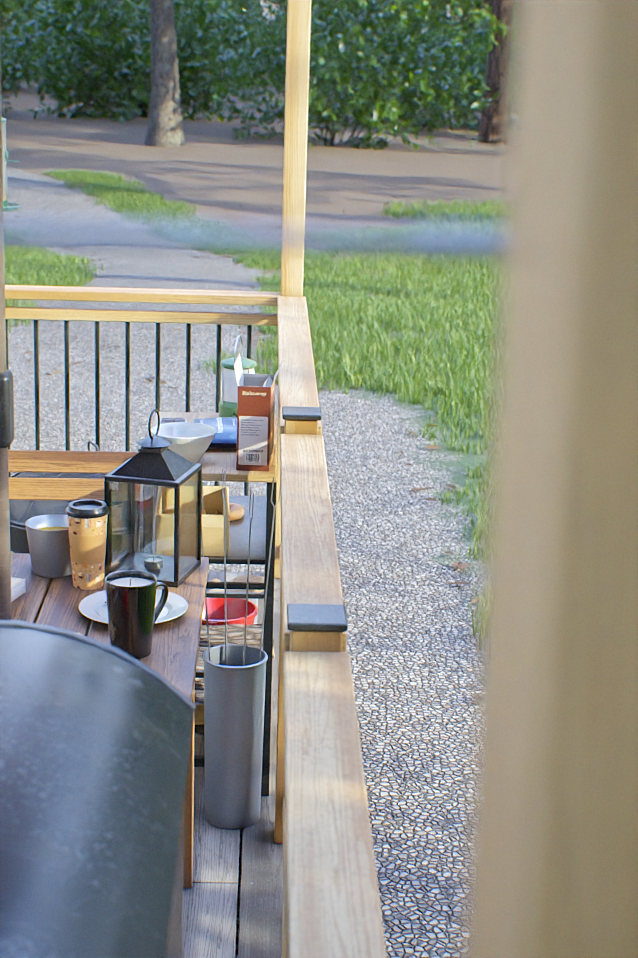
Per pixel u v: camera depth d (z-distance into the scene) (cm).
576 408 23.1
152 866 132.7
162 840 138.0
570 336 22.9
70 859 125.0
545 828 24.8
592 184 22.2
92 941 116.8
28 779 133.8
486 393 839.6
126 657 165.8
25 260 1366.3
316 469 313.0
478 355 940.0
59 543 314.6
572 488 23.4
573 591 23.8
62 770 137.5
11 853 122.1
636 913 25.2
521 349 26.9
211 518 373.1
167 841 138.6
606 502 23.4
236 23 3439.9
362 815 174.8
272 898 342.7
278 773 361.0
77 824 130.5
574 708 24.2
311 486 301.2
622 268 22.5
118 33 3176.7
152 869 132.3
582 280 22.6
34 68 3141.8
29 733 141.7
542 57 25.4
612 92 21.9
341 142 2975.9
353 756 189.1
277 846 364.8
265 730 383.6
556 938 25.3
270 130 3024.7
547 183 24.7
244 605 460.2
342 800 178.1
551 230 24.3
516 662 26.7
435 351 955.7
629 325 22.7
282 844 365.7
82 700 152.0
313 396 375.8
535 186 25.8
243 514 406.2
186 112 3351.1
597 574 23.7
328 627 219.5
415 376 872.5
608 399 23.0
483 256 30.9
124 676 161.8
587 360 22.9
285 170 507.6
